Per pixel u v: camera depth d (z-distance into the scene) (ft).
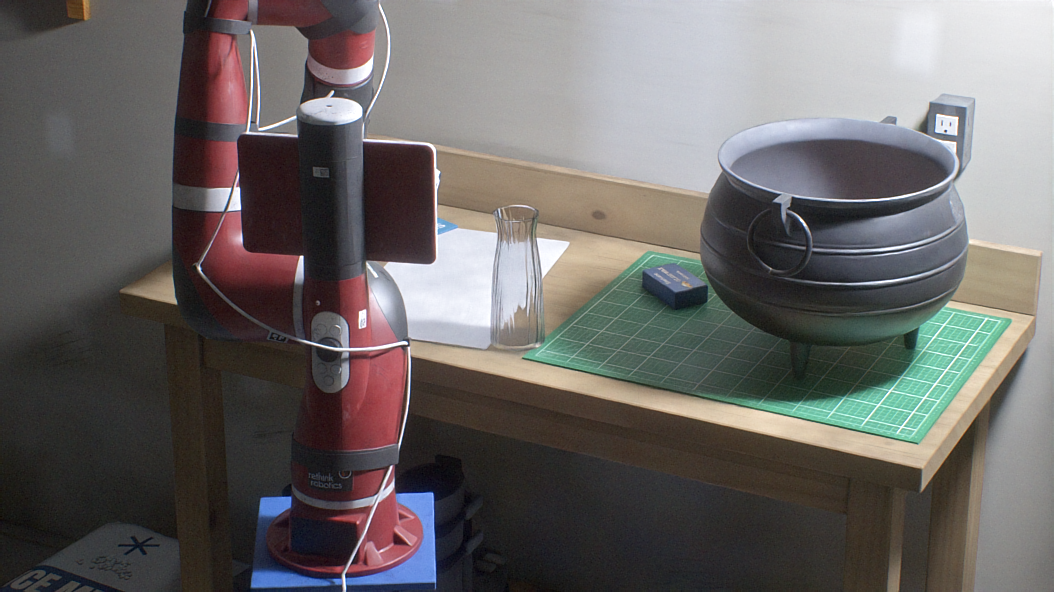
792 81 11.838
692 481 12.989
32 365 14.994
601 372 10.986
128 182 14.082
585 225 12.596
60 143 14.216
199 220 9.961
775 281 10.498
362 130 9.509
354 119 9.406
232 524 14.696
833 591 12.824
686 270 12.104
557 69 12.439
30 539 15.369
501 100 12.669
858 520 10.534
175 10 13.458
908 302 10.512
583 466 13.294
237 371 11.956
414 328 11.448
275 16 9.897
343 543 9.970
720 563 13.101
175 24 13.494
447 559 12.278
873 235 10.386
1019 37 11.213
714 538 13.059
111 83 13.867
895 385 10.856
